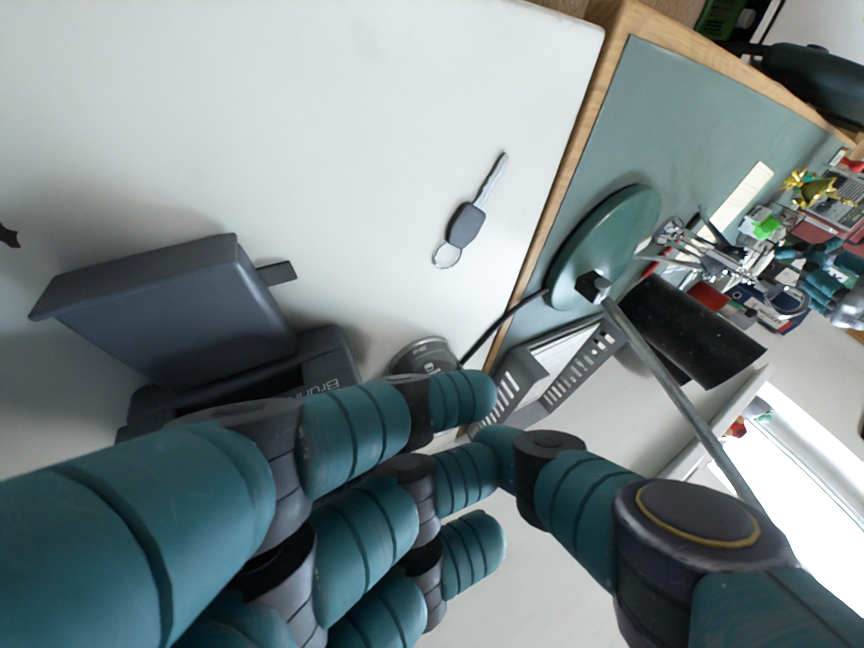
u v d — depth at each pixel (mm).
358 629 73
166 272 91
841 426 769
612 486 72
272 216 117
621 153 195
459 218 163
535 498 92
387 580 88
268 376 150
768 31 695
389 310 200
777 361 954
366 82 99
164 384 125
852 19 491
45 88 60
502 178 162
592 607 455
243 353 136
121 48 64
